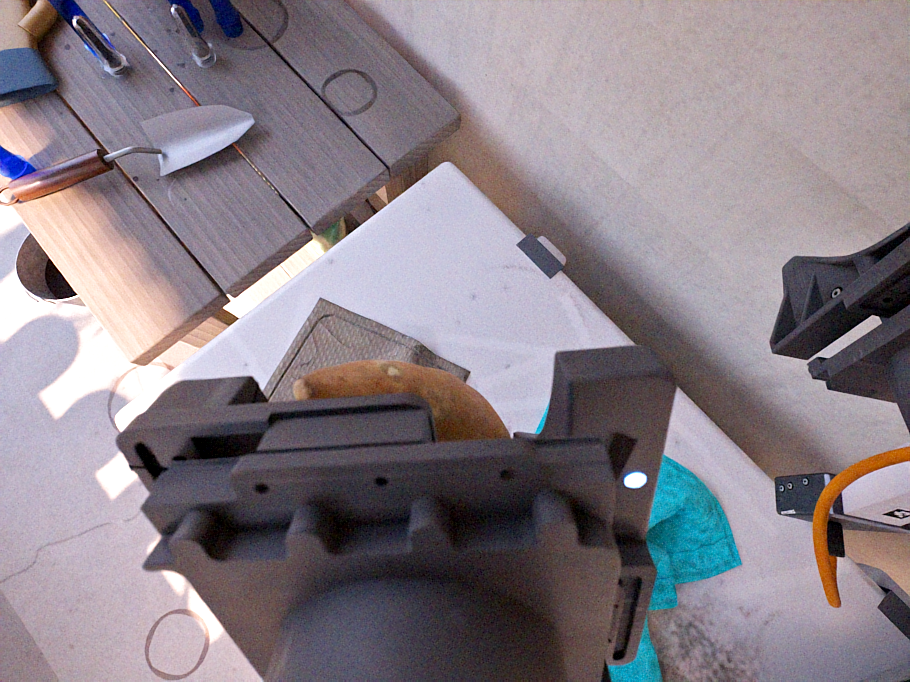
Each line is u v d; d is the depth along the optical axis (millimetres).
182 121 562
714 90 363
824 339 237
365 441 72
